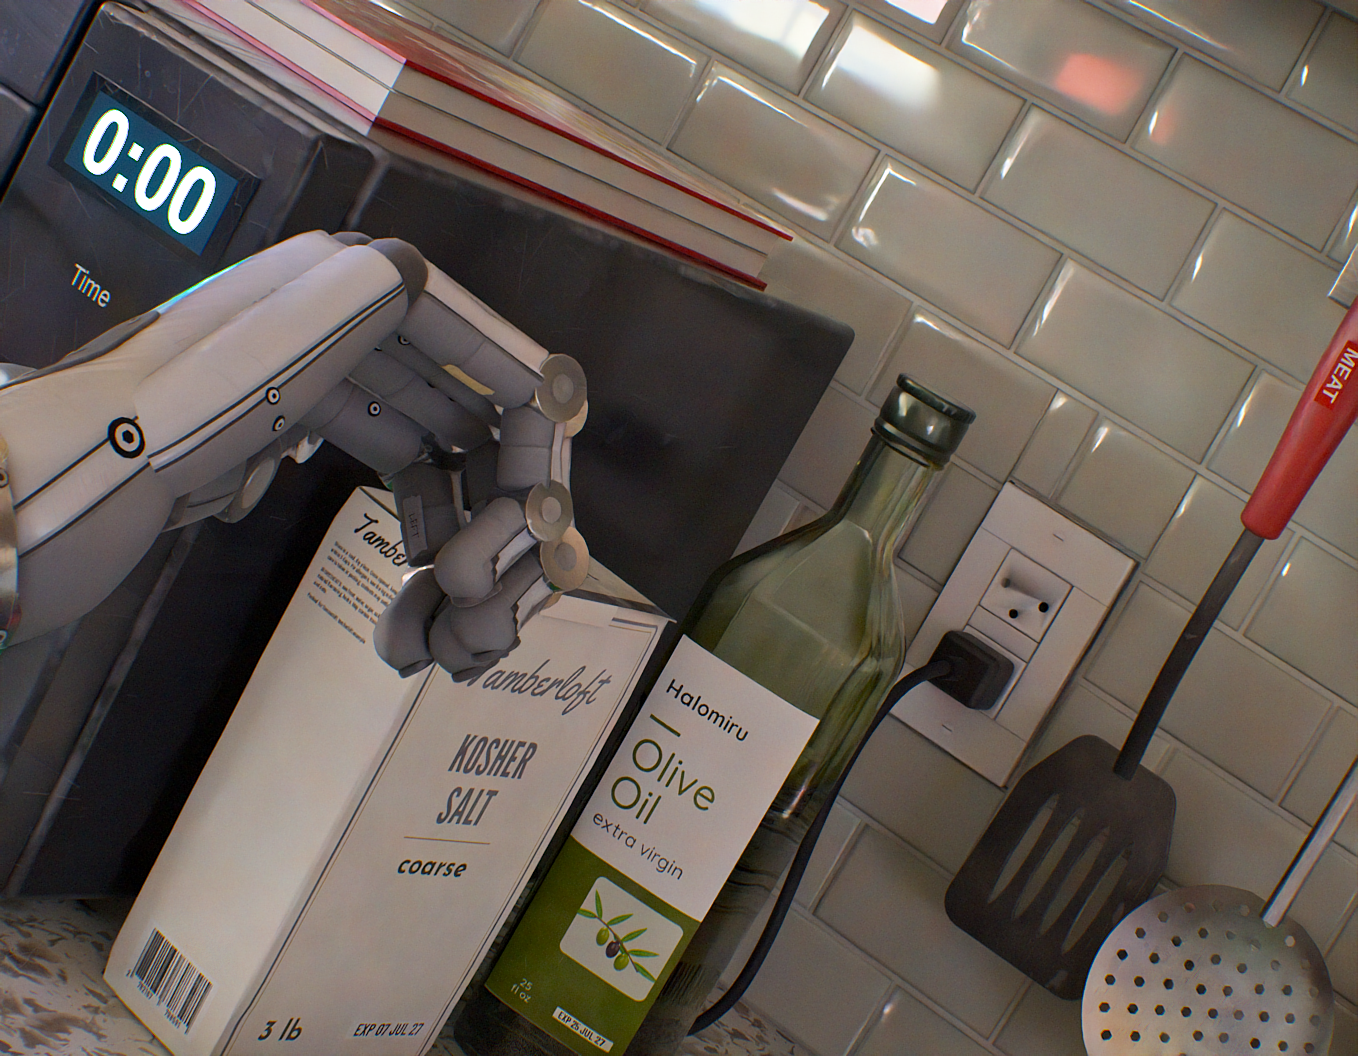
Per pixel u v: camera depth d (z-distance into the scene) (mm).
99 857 873
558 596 605
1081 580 1116
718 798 926
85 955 872
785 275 1204
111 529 479
